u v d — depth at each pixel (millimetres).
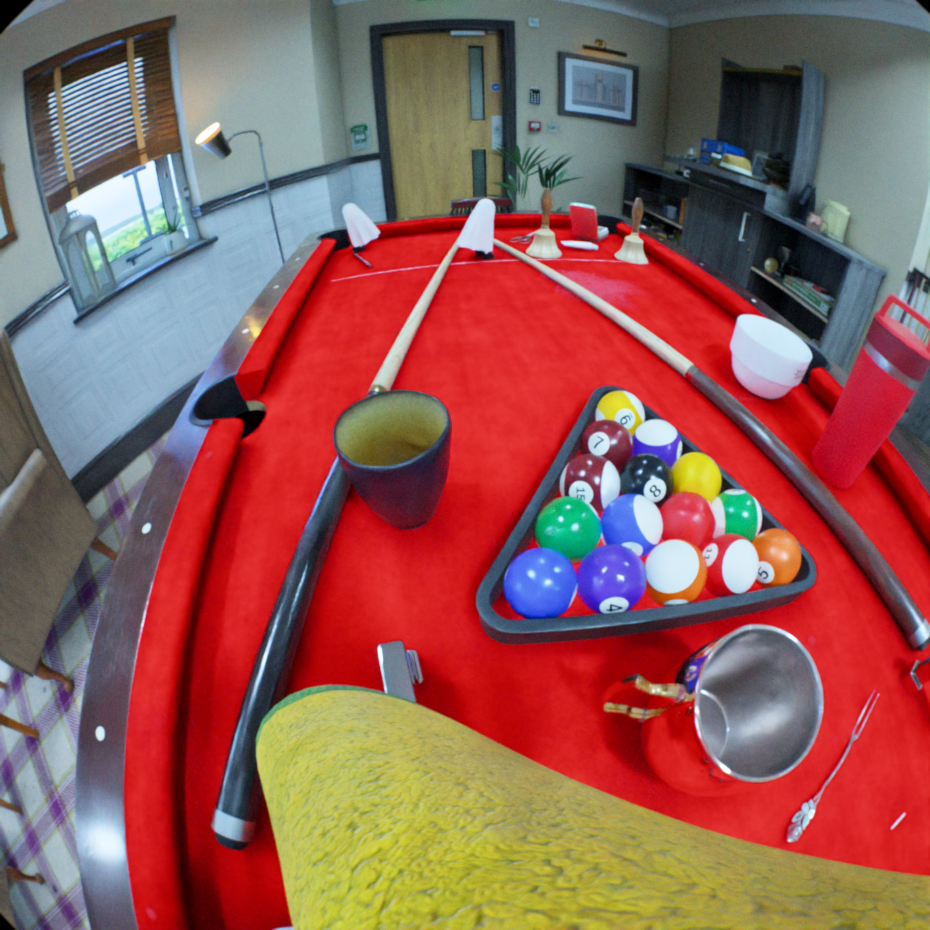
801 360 378
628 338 550
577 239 940
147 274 1216
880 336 229
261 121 1239
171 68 731
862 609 241
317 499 329
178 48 633
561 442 400
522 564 257
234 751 181
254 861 146
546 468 377
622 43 1722
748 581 243
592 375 481
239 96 1056
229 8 633
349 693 60
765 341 470
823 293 1362
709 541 281
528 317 592
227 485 373
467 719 230
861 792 130
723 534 285
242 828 149
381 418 320
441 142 2456
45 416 1033
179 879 108
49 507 752
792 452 350
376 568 309
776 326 449
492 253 801
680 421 421
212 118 1036
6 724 437
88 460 1313
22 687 667
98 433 1325
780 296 1832
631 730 216
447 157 2562
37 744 544
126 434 1460
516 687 244
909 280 899
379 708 52
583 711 229
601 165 2616
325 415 442
